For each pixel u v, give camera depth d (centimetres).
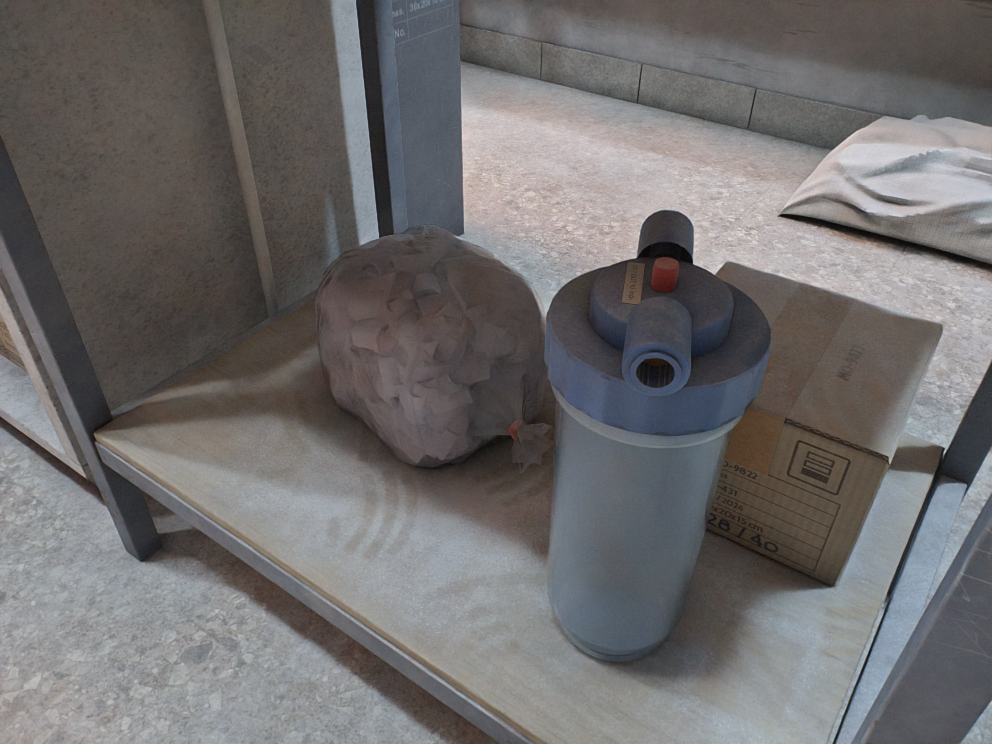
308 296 101.9
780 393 62.1
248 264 99.7
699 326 42.5
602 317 44.1
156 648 83.8
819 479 60.9
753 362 43.2
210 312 97.6
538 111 204.4
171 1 79.2
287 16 91.0
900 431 59.3
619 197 166.6
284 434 79.9
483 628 62.7
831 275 142.9
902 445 79.4
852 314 70.7
